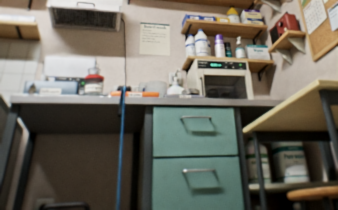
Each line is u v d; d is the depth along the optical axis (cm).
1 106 149.3
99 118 177.3
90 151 200.6
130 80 228.6
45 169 190.2
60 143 198.6
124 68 231.7
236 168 158.8
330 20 187.0
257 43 271.5
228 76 221.3
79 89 188.8
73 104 155.2
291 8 231.5
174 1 269.5
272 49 226.4
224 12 278.4
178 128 161.0
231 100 174.4
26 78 210.9
